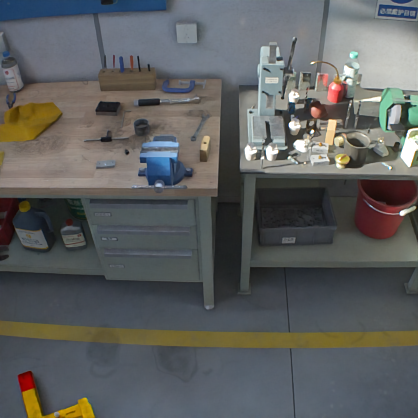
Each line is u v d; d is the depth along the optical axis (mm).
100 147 1805
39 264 2177
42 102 2052
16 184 1672
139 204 1725
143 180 1665
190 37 1982
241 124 1915
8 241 2258
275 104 2013
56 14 1914
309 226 2207
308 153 1734
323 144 1782
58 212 2415
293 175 1747
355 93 2057
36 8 1892
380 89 2093
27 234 2138
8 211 2254
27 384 1894
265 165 1734
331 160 1746
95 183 1661
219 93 2047
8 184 1673
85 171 1709
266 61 1612
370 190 2255
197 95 2041
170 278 2090
